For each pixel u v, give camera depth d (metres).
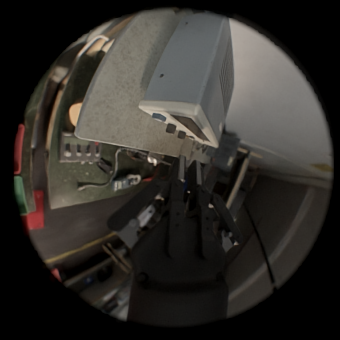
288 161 0.745
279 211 1.905
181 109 0.096
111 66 0.078
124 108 0.116
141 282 0.052
